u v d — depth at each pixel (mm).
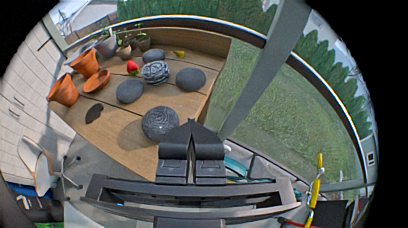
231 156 1090
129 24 287
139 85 258
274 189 59
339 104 139
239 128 1167
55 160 976
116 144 247
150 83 283
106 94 293
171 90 280
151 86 288
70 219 188
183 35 285
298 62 184
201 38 277
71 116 285
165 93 278
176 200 75
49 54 300
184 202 83
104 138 253
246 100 502
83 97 303
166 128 223
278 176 1012
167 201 75
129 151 242
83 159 1137
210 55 326
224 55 310
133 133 252
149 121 221
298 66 197
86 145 1183
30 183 554
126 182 69
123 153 241
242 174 654
